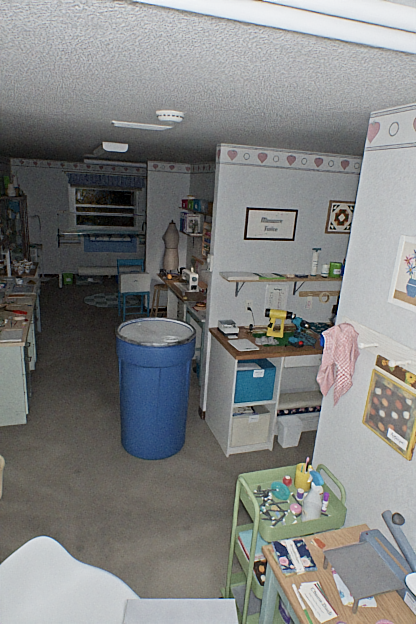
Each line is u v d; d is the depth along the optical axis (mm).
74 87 1500
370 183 1640
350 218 3613
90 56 1110
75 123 2478
